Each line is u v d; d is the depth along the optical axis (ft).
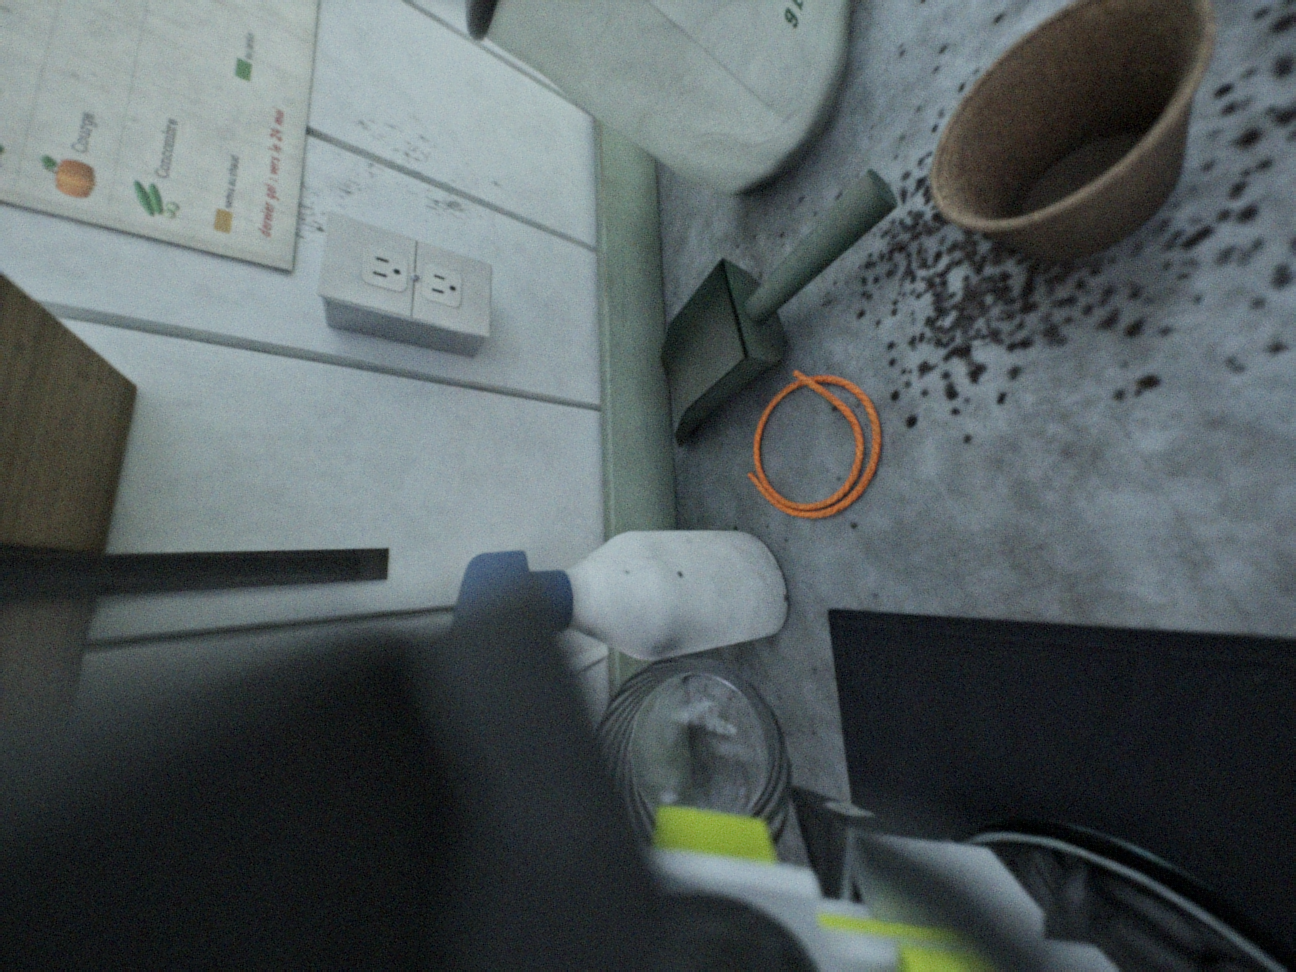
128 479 0.850
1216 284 0.554
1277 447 0.508
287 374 1.027
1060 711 0.646
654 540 0.965
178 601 0.857
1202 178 0.569
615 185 1.615
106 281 0.884
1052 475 0.674
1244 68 0.547
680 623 0.870
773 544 1.127
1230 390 0.539
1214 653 0.533
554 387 1.431
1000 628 0.713
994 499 0.735
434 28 1.430
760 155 1.067
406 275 1.072
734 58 0.886
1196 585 0.550
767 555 1.103
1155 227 0.601
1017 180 0.694
